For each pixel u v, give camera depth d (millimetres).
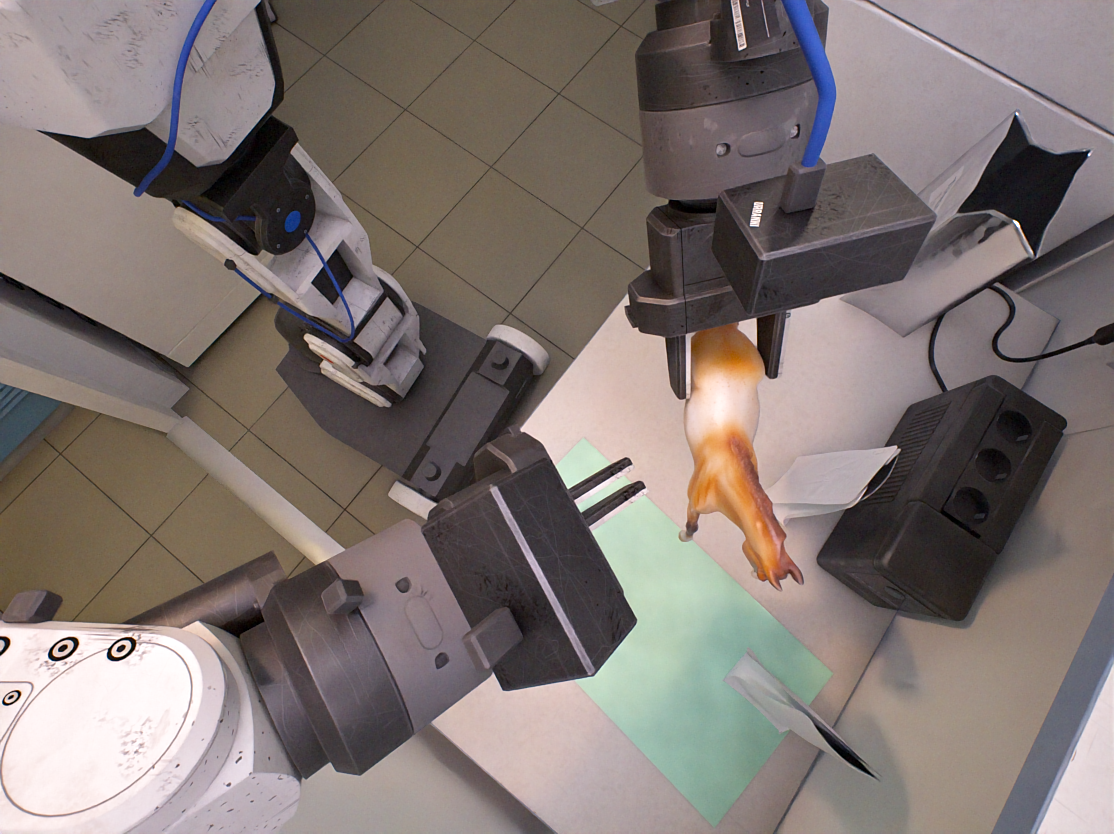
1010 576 572
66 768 151
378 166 1831
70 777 149
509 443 285
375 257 1745
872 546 594
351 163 1833
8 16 294
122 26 345
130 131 409
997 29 674
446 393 1458
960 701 527
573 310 1706
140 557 1507
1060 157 610
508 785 632
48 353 1197
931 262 673
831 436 740
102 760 153
